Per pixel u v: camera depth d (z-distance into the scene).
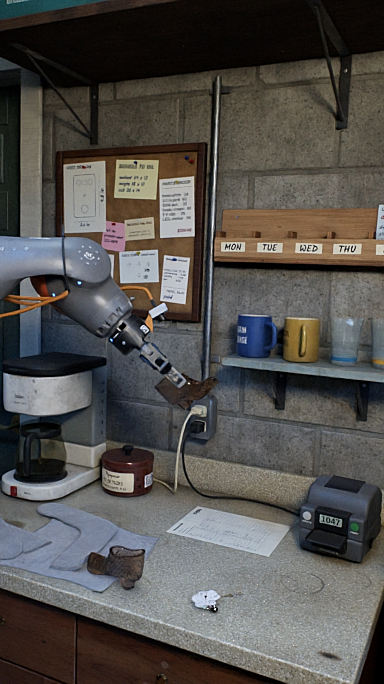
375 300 1.380
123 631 1.056
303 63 1.400
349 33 1.234
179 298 1.576
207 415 1.532
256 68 1.453
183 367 1.608
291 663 0.898
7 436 1.977
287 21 1.186
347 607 1.054
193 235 1.541
